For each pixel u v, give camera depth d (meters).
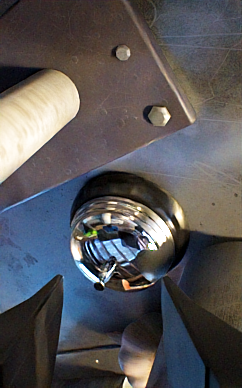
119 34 0.186
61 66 0.205
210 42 0.186
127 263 0.225
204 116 0.207
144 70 0.192
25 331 0.107
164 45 0.194
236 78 0.191
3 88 0.225
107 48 0.192
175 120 0.201
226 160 0.217
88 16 0.186
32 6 0.193
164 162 0.231
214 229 0.245
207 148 0.217
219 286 0.211
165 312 0.144
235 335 0.104
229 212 0.235
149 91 0.197
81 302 0.333
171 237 0.234
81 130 0.223
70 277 0.319
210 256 0.239
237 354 0.094
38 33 0.199
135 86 0.198
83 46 0.195
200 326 0.110
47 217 0.289
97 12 0.184
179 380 0.118
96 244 0.226
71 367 0.393
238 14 0.176
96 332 0.350
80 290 0.324
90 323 0.346
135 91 0.199
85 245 0.230
